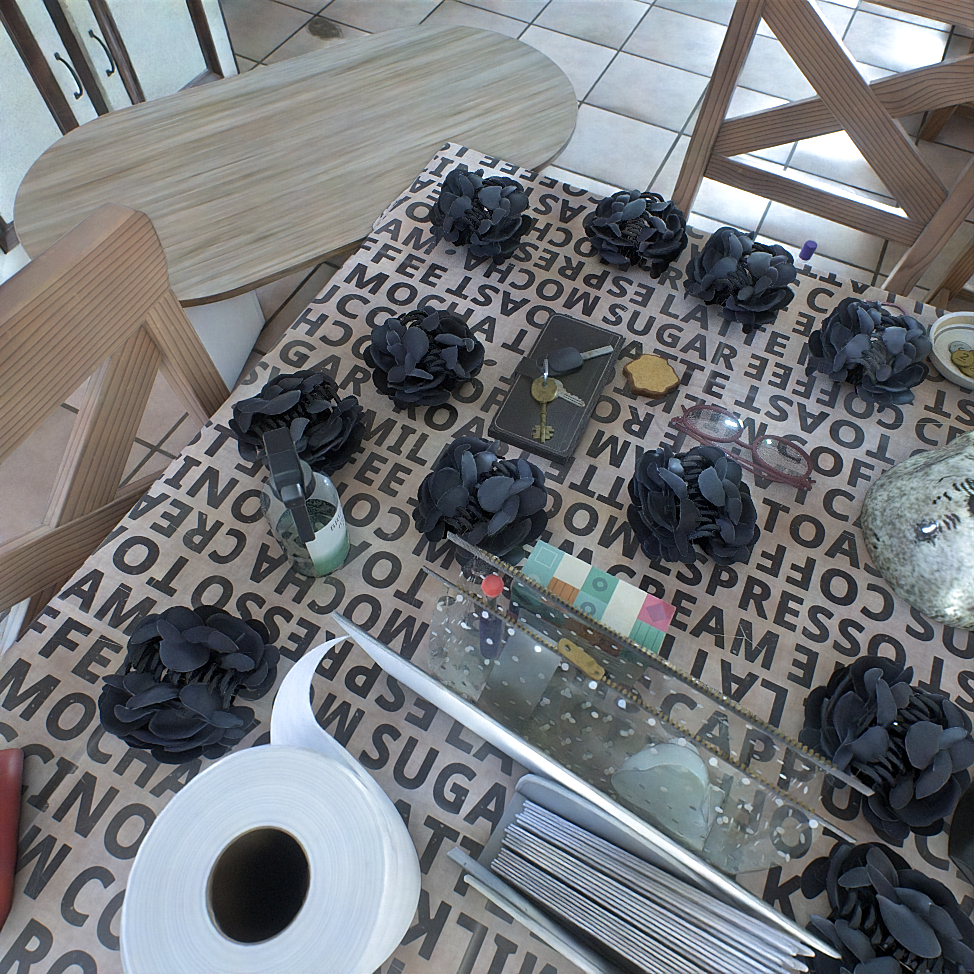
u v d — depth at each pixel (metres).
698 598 0.584
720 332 0.735
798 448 0.646
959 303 1.255
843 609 0.584
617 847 0.426
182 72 1.881
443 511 0.554
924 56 2.449
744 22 1.034
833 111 1.067
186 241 1.290
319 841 0.307
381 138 1.464
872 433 0.677
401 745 0.517
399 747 0.517
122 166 1.386
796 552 0.609
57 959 0.447
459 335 0.653
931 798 0.477
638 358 0.701
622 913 0.394
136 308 0.614
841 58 1.016
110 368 0.621
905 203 1.111
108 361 0.620
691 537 0.549
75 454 0.625
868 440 0.672
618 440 0.662
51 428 1.559
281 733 0.438
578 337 0.705
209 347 1.484
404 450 0.647
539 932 0.364
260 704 0.528
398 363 0.643
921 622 0.581
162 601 0.566
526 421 0.650
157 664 0.481
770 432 0.673
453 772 0.509
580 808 0.414
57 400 0.574
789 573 0.599
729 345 0.727
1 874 0.455
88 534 0.662
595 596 0.477
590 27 2.476
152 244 0.607
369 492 0.623
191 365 0.698
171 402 1.607
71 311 0.558
